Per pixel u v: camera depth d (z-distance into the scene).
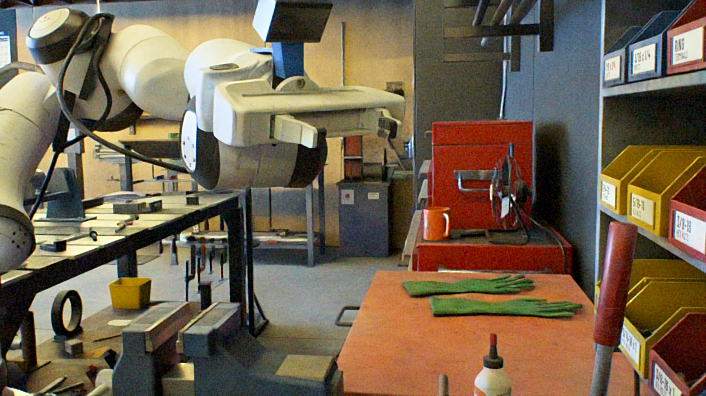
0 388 0.913
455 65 4.245
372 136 6.626
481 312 1.410
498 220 2.176
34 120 0.982
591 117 1.752
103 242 2.232
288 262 6.110
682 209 0.547
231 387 0.807
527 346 1.214
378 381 1.063
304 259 6.229
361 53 6.551
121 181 6.215
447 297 1.552
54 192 2.703
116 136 7.043
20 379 2.255
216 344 0.805
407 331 1.309
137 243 2.533
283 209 6.852
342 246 6.306
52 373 2.715
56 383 2.569
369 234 6.253
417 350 1.201
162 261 6.259
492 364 0.867
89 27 0.952
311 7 0.641
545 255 1.890
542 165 2.619
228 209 3.594
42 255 2.035
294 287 5.191
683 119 0.848
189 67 0.787
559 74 2.238
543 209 2.591
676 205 0.561
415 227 2.467
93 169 7.125
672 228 0.568
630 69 0.694
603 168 0.870
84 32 0.943
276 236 6.052
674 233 0.565
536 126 2.790
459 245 1.926
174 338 0.885
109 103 0.979
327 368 0.824
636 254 0.875
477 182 2.173
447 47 4.240
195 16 6.767
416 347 1.217
